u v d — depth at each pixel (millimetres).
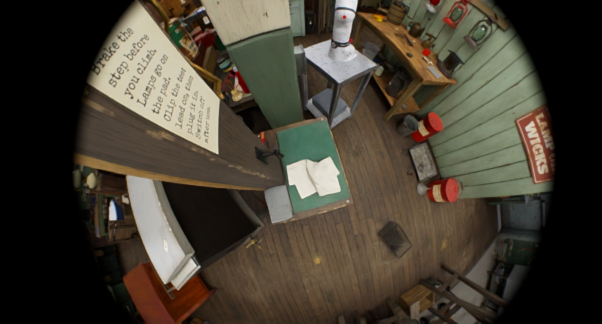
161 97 50
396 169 1391
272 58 305
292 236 1243
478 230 1138
